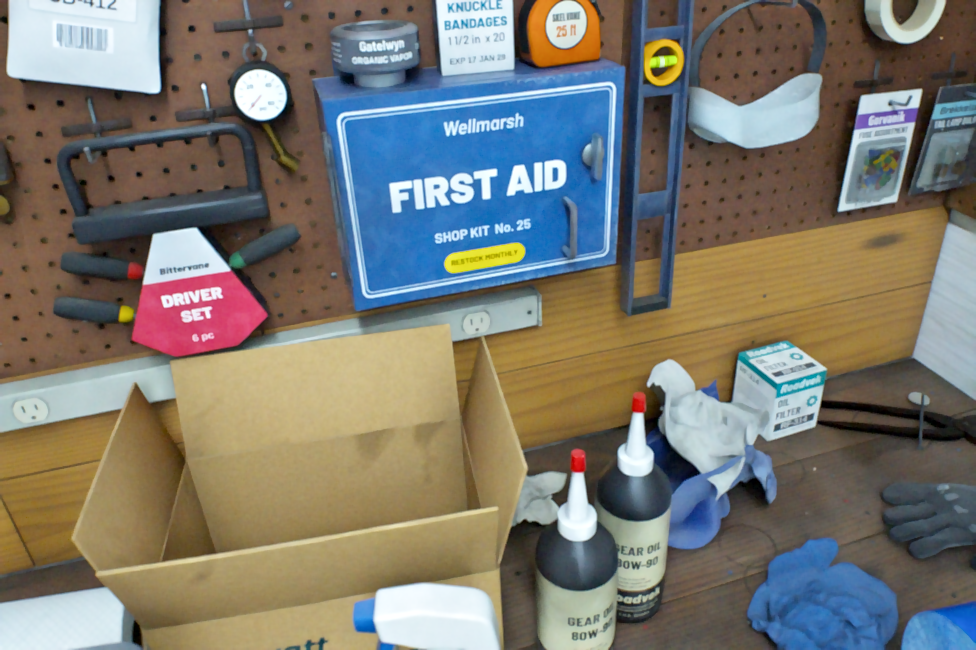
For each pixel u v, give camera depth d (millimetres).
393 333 800
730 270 997
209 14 668
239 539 847
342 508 854
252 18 679
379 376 804
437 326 807
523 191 740
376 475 841
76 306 718
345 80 708
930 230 1080
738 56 855
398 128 672
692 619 786
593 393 1023
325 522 859
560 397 1007
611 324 977
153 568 526
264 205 713
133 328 749
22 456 806
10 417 752
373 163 680
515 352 949
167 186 725
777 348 1056
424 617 474
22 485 821
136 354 795
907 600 791
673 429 817
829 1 856
